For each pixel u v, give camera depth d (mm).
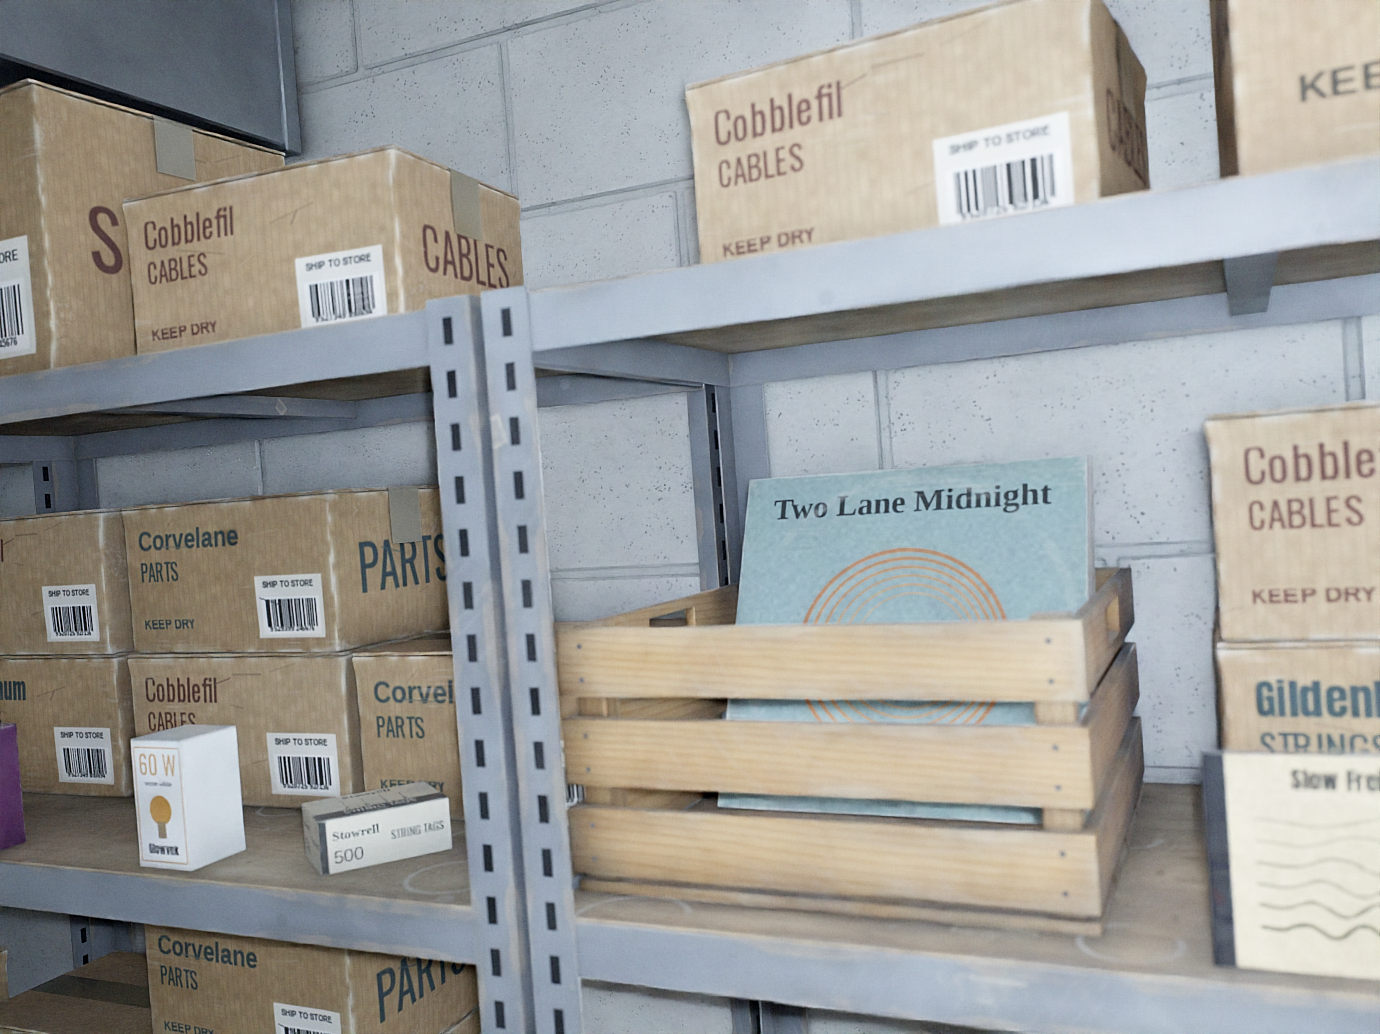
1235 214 636
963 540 1044
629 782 852
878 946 744
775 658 800
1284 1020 645
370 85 1417
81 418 1407
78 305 1135
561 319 814
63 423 1453
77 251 1138
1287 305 1012
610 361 997
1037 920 741
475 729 858
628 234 1281
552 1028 842
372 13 1411
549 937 839
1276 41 672
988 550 1031
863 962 744
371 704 1151
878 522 1085
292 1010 1214
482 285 1109
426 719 1125
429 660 1120
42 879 1068
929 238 706
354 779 1175
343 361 896
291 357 917
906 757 765
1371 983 644
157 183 1223
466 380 847
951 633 749
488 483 851
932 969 726
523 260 1338
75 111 1146
